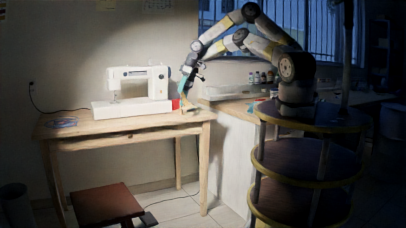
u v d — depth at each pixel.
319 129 0.871
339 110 1.081
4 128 1.401
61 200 1.632
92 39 1.643
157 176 2.122
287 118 0.970
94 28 1.632
